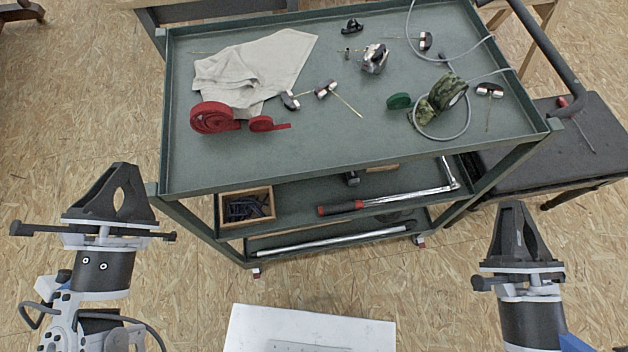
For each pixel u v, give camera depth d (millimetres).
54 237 1405
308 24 753
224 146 600
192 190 532
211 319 1246
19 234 269
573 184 1008
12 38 1995
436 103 619
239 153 593
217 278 1316
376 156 586
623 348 244
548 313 282
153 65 1874
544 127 587
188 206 1464
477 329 1218
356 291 1286
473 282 274
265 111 637
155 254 1365
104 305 1274
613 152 1007
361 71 683
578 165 987
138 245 354
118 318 328
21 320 1253
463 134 606
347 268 1328
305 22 756
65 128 1674
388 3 759
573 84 598
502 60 668
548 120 583
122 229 348
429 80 669
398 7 774
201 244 1382
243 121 626
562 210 1433
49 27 2038
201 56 709
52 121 1696
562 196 1294
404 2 764
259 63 693
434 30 738
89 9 2114
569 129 1048
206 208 1458
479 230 1395
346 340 791
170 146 602
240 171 575
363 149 593
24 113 1723
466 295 1274
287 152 592
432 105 633
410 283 1298
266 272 1325
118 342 305
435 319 1236
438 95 599
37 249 1381
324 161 583
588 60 1849
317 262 1341
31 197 1495
